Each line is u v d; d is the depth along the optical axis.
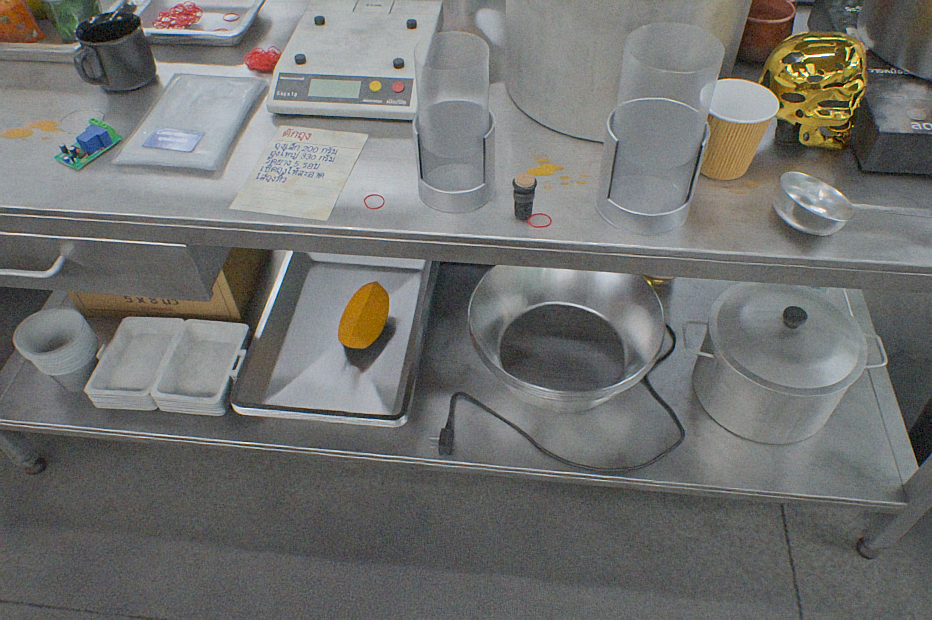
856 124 0.924
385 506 1.495
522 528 1.457
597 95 0.907
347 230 0.865
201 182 0.924
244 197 0.901
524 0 0.893
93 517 1.492
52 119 1.023
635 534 1.444
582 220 0.862
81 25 1.036
